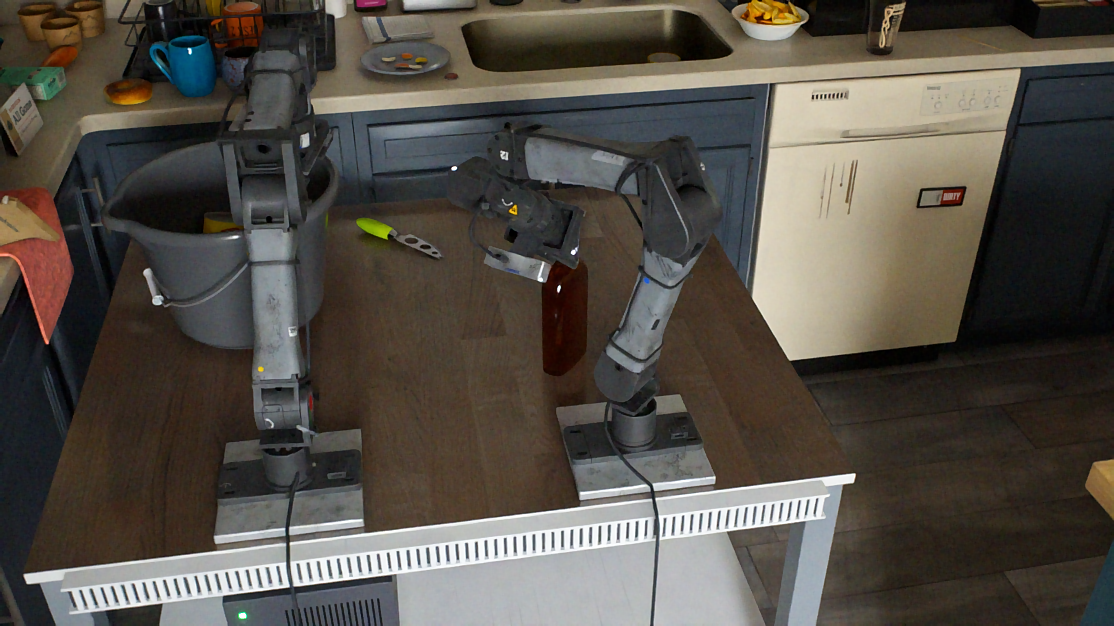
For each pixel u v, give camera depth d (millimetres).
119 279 1895
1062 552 2391
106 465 1485
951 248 2704
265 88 1395
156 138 2194
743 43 2470
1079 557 2378
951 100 2449
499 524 1400
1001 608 2256
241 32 2243
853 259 2663
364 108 2208
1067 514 2492
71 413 1974
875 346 2833
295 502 1407
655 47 2764
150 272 1725
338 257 1963
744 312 1818
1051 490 2560
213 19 2363
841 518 2478
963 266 2744
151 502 1424
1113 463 1251
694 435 1511
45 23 2390
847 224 2602
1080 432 2742
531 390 1634
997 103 2487
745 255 2637
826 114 2410
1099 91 2551
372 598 1787
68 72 2300
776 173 2485
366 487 1452
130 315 1799
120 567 1331
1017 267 2812
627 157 1232
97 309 2181
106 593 1317
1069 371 2962
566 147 1313
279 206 1349
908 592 2293
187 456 1502
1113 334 3116
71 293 2013
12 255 1644
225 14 2259
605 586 1992
